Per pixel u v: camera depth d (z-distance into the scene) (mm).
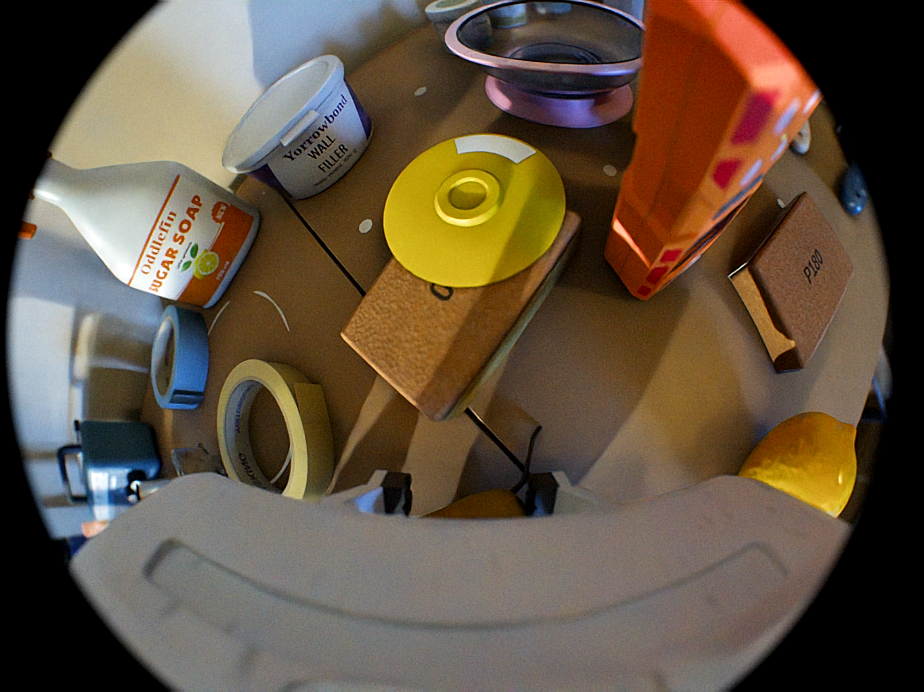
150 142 137
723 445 101
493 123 165
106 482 158
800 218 72
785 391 89
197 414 217
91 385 200
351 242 180
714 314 112
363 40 217
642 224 80
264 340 193
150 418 271
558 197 116
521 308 119
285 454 174
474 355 120
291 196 197
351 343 137
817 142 72
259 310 199
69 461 175
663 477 110
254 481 165
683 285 120
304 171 168
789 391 87
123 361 245
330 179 188
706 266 116
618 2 126
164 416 249
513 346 142
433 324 126
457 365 121
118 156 114
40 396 113
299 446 142
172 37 75
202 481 67
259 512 61
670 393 116
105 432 174
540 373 137
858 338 61
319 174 178
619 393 125
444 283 126
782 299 77
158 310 268
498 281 121
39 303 92
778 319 80
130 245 115
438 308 127
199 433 213
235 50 135
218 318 220
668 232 71
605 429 124
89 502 142
